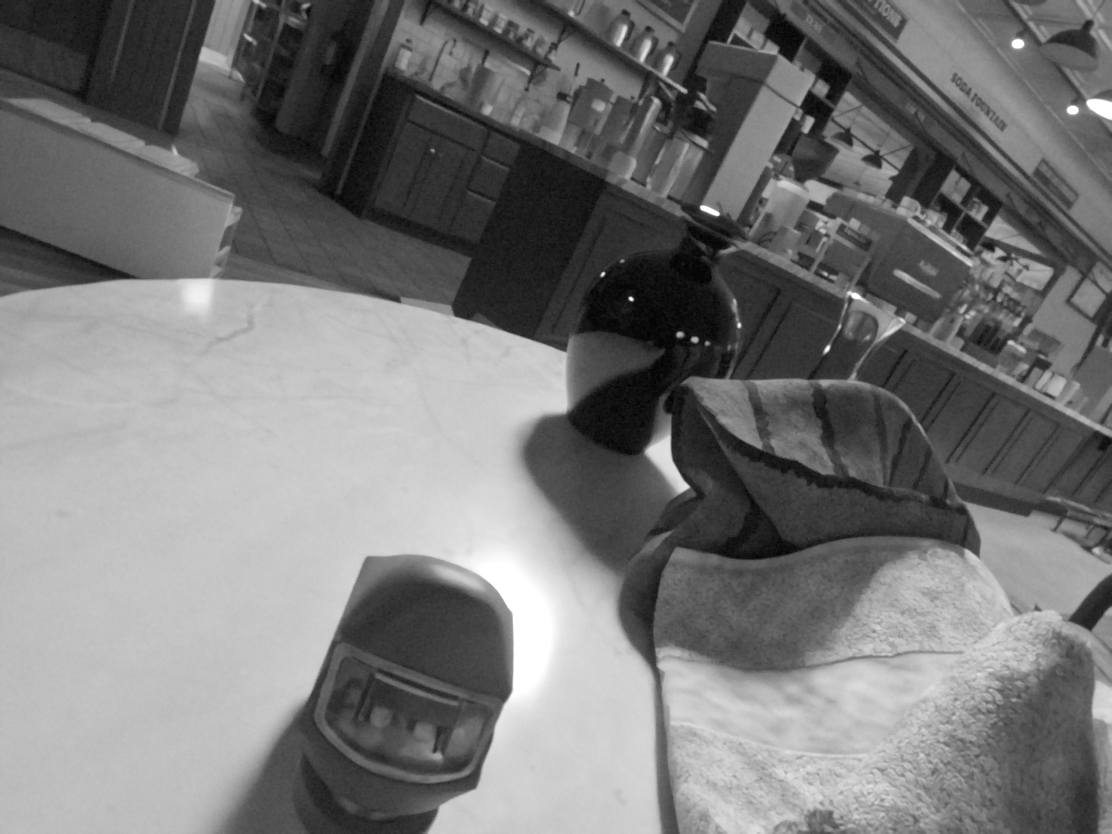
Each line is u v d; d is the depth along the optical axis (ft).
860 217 12.749
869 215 12.613
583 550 1.014
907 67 22.374
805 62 20.577
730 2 18.275
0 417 0.710
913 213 12.660
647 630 0.900
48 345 0.867
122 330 0.984
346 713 0.464
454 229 16.226
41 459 0.684
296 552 0.734
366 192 15.313
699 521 0.926
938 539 0.921
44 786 0.429
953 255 13.043
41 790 0.426
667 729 0.707
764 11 18.973
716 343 1.308
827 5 18.672
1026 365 15.765
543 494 1.119
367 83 15.797
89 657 0.522
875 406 1.172
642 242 9.470
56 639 0.522
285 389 1.046
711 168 9.949
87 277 6.997
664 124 10.287
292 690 0.579
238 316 1.207
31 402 0.754
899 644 0.780
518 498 1.069
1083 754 0.577
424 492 0.960
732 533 0.946
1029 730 0.558
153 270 7.274
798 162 11.480
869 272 12.425
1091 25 13.614
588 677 0.764
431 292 12.502
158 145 13.264
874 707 0.715
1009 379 15.417
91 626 0.546
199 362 1.002
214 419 0.888
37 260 6.835
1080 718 0.582
